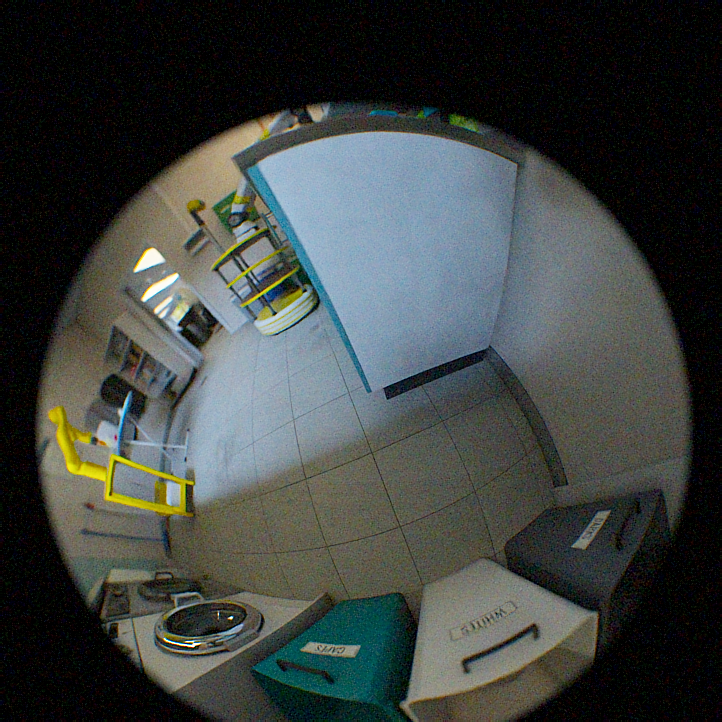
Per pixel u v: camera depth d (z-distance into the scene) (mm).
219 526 773
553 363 309
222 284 1099
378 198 108
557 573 108
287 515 702
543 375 383
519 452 542
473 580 322
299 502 711
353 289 310
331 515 660
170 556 794
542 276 160
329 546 616
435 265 274
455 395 703
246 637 143
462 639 111
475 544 478
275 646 152
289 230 140
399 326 444
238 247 441
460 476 591
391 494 637
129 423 775
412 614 413
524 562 260
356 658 130
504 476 535
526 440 544
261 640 143
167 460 1382
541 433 482
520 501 474
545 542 232
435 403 714
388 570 528
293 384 959
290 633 229
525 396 530
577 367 208
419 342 521
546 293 188
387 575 520
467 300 385
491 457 577
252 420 963
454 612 214
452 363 675
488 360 699
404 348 529
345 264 247
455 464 612
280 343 1180
